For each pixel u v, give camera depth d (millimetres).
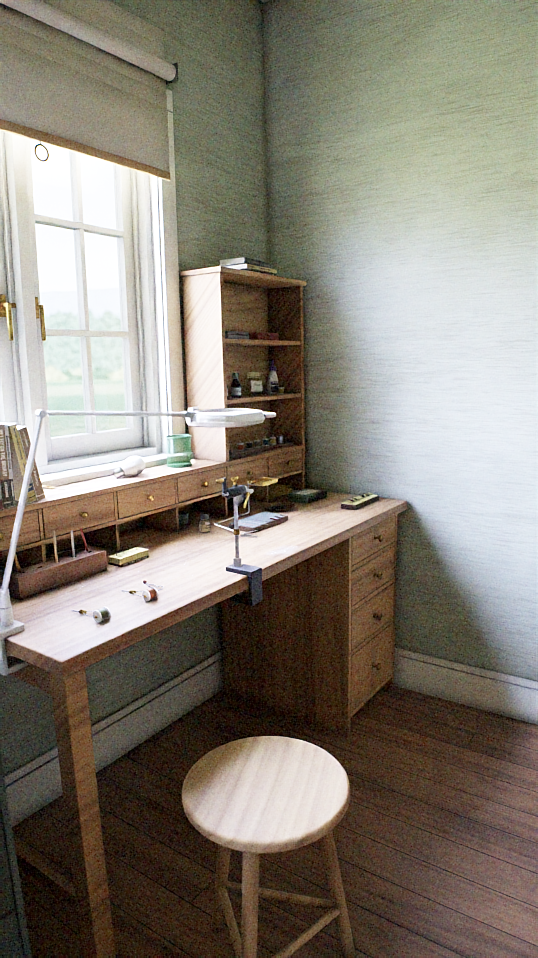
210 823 1070
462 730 2148
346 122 2226
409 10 2031
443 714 2253
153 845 1646
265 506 2223
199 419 1327
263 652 2297
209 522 2045
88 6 1645
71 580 1487
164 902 1459
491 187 1984
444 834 1661
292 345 2440
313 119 2298
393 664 2416
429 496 2279
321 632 2133
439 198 2085
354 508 2172
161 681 2200
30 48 1515
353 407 2399
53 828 1710
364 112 2182
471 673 2285
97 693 1959
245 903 1078
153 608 1320
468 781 1877
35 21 1518
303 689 2217
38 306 1732
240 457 2186
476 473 2166
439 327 2158
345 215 2289
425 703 2332
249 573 1510
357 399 2383
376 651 2270
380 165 2182
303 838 1037
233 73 2232
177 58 1999
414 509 2321
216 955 1315
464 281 2084
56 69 1582
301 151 2348
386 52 2100
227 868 1321
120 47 1699
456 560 2258
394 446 2327
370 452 2388
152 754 2054
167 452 2001
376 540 2184
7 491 1453
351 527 1954
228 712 2305
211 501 2157
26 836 1677
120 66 1753
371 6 2101
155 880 1526
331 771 1206
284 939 1353
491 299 2043
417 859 1576
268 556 1667
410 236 2164
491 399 2097
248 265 2123
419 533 2325
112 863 1583
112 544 1750
